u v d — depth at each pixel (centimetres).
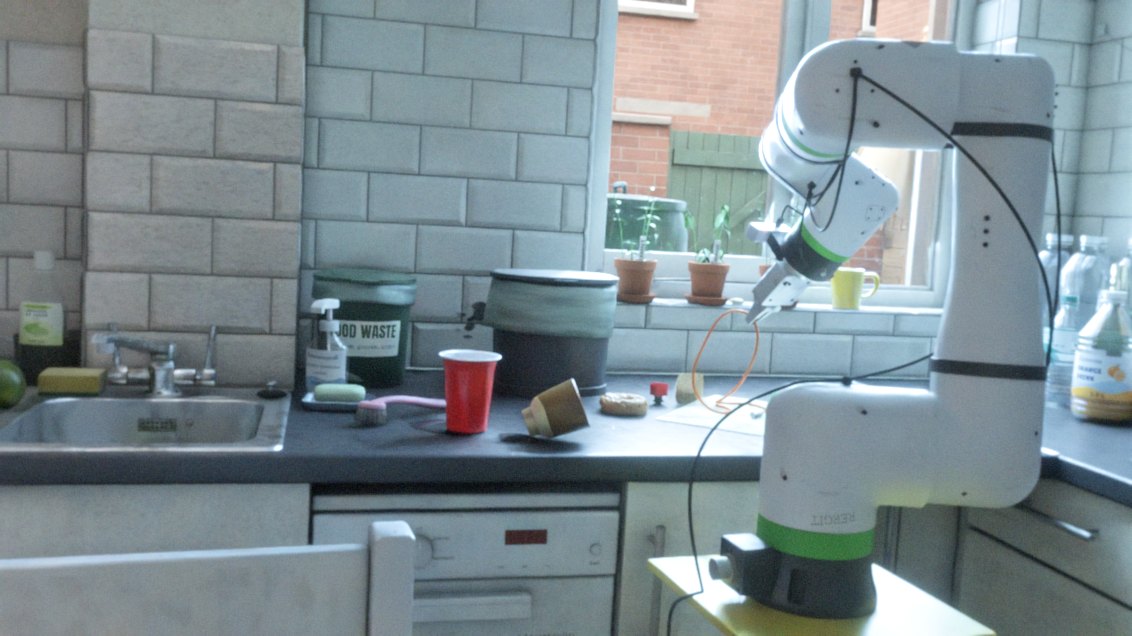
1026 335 113.9
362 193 206.2
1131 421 200.4
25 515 133.0
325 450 141.7
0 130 190.0
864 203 157.6
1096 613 159.0
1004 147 114.3
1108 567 156.9
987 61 115.4
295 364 191.6
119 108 170.7
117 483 133.3
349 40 202.2
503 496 148.5
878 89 114.3
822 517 114.7
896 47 115.8
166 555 76.6
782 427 116.7
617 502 152.6
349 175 205.2
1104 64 235.4
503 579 149.7
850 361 235.2
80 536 134.8
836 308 235.4
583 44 212.9
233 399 171.5
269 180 177.6
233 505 138.8
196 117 173.6
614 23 232.4
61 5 190.7
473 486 151.6
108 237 172.6
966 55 116.4
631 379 216.8
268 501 139.8
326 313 189.3
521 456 145.3
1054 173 119.0
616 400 178.0
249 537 139.7
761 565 116.5
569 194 215.7
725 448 156.9
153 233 174.1
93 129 170.3
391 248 208.6
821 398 116.5
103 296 173.4
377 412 158.1
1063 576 166.5
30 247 193.3
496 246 213.4
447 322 213.3
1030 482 114.9
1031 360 113.8
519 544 148.7
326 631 80.0
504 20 208.7
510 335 190.9
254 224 177.8
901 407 115.4
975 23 250.2
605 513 151.4
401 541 79.5
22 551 133.4
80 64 191.9
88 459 132.1
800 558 115.9
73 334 196.1
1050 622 168.8
